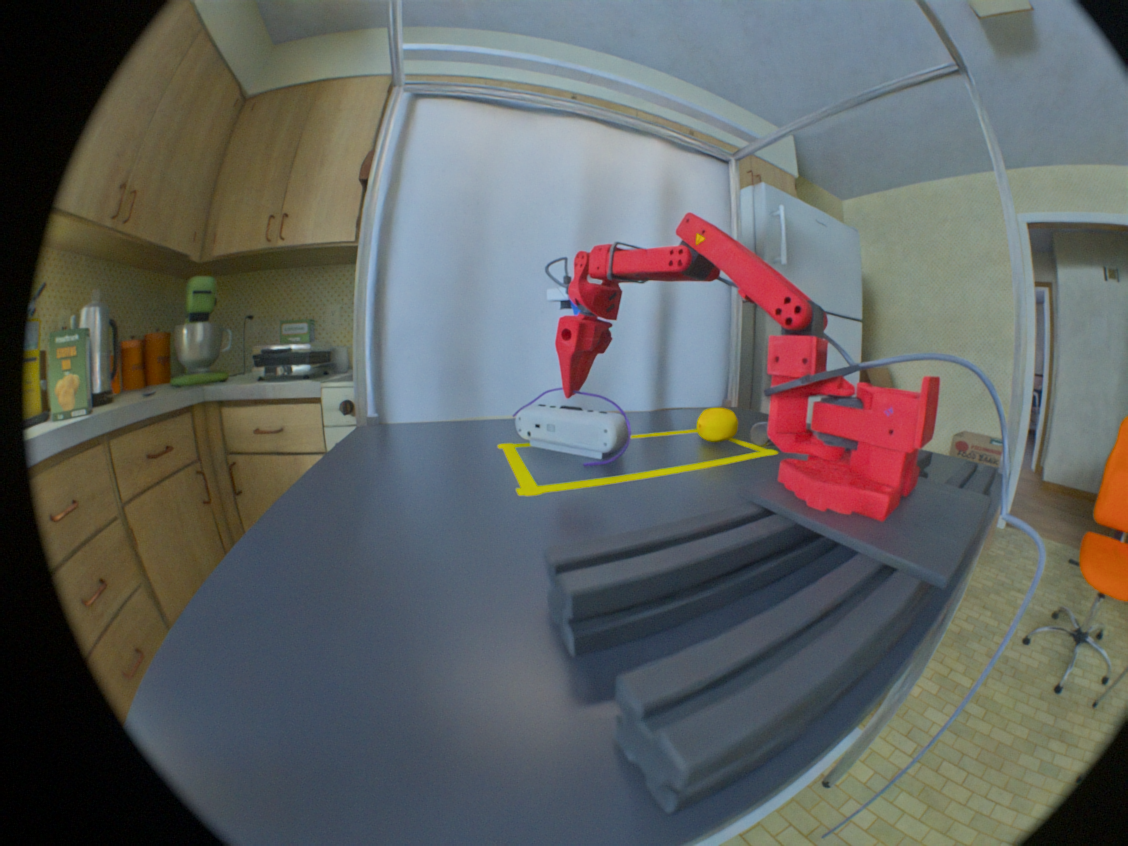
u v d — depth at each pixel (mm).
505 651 133
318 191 857
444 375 614
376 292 540
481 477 354
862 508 174
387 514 247
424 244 562
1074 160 578
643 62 1276
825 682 76
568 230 681
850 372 215
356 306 501
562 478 368
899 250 2138
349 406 757
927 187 1789
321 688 80
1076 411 1421
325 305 1184
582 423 435
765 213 1163
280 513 205
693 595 160
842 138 1640
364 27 716
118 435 206
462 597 167
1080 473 1325
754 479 372
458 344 625
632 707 77
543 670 124
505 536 241
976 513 149
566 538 245
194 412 520
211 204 629
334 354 1006
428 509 268
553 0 848
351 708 77
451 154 554
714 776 63
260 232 773
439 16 814
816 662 84
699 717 70
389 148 501
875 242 2324
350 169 896
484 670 119
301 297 1125
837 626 99
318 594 136
